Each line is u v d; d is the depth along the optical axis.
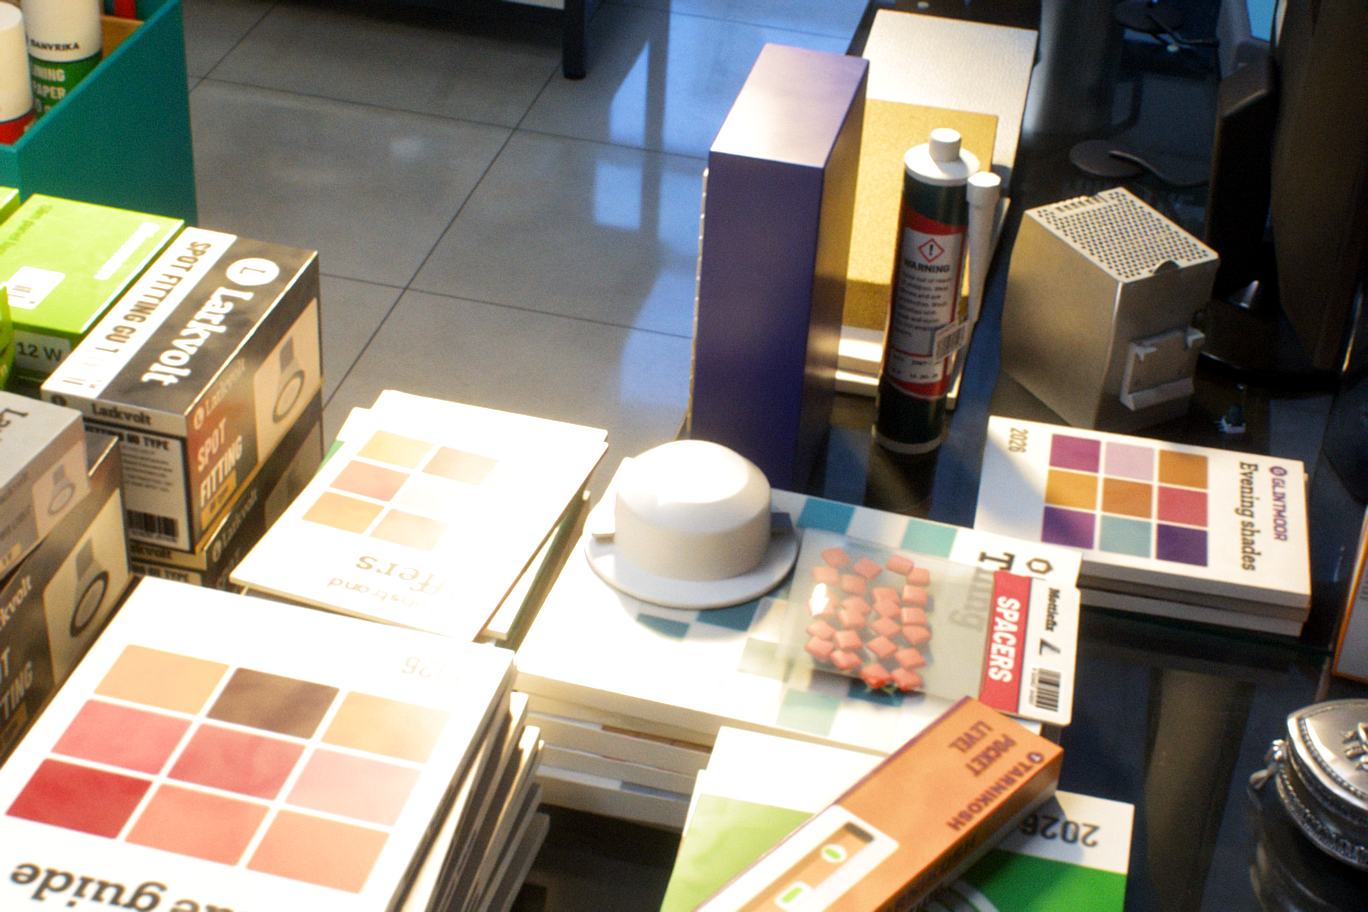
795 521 1.368
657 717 1.235
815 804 1.142
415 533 1.355
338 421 3.414
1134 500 1.508
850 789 1.108
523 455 1.427
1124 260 1.580
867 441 1.630
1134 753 1.377
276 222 3.885
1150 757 1.375
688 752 1.239
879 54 2.089
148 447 1.269
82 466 1.173
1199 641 1.465
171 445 1.264
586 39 4.374
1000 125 1.986
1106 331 1.582
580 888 1.257
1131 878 1.291
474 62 4.437
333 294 3.707
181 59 3.301
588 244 3.891
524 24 4.593
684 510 1.288
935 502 1.575
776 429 1.469
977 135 1.869
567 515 1.393
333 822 1.066
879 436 1.608
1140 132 2.060
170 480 1.278
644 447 3.409
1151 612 1.471
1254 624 1.463
